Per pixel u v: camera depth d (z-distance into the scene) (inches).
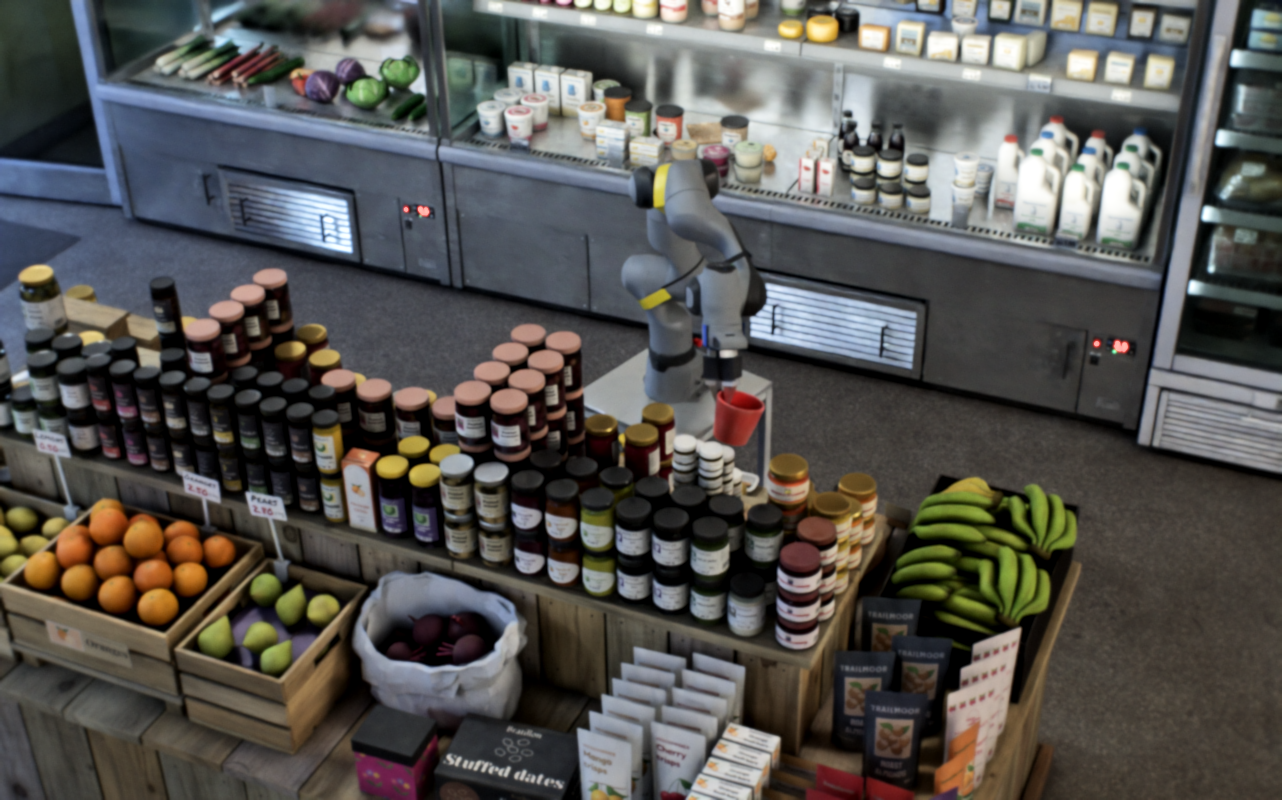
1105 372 206.89
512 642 128.37
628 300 231.74
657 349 172.73
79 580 134.35
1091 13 202.67
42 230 262.90
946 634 135.18
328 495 135.53
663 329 171.00
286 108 243.51
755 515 122.87
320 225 245.34
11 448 151.30
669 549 122.75
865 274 213.58
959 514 138.30
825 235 213.13
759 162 219.41
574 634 133.05
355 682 137.97
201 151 250.25
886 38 206.74
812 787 119.18
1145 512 196.61
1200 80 191.80
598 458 133.83
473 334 233.96
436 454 133.33
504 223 233.92
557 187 226.63
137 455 143.24
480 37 232.80
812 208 212.02
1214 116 181.14
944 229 205.96
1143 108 213.34
